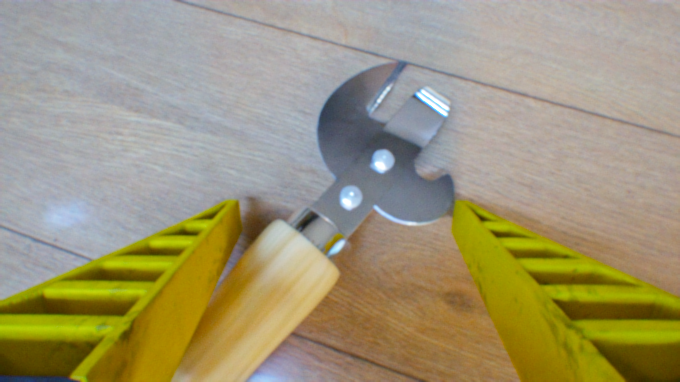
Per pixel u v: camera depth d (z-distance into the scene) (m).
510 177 0.129
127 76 0.145
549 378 0.063
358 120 0.128
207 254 0.093
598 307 0.070
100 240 0.130
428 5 0.148
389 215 0.117
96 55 0.148
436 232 0.126
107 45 0.149
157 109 0.141
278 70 0.143
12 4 0.156
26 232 0.131
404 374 0.115
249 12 0.150
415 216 0.117
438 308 0.120
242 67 0.144
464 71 0.140
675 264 0.120
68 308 0.072
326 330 0.119
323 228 0.105
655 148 0.130
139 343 0.062
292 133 0.137
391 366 0.116
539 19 0.144
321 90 0.140
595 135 0.132
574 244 0.123
